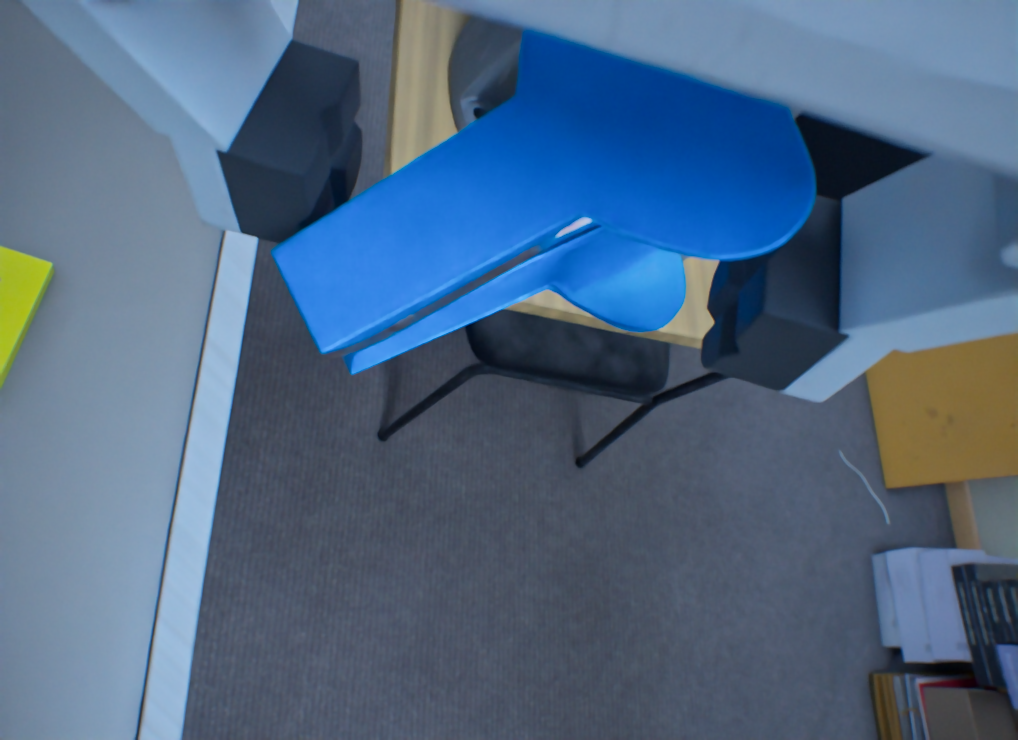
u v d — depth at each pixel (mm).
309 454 1472
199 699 1248
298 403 1497
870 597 2016
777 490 1996
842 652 1907
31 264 351
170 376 372
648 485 1813
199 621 1289
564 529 1669
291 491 1433
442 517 1551
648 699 1619
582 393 1820
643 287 108
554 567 1626
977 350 2162
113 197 390
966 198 69
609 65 73
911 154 984
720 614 1778
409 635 1440
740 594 1825
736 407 2033
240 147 74
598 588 1657
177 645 329
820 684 1841
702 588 1781
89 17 59
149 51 64
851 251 77
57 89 395
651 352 1303
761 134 70
